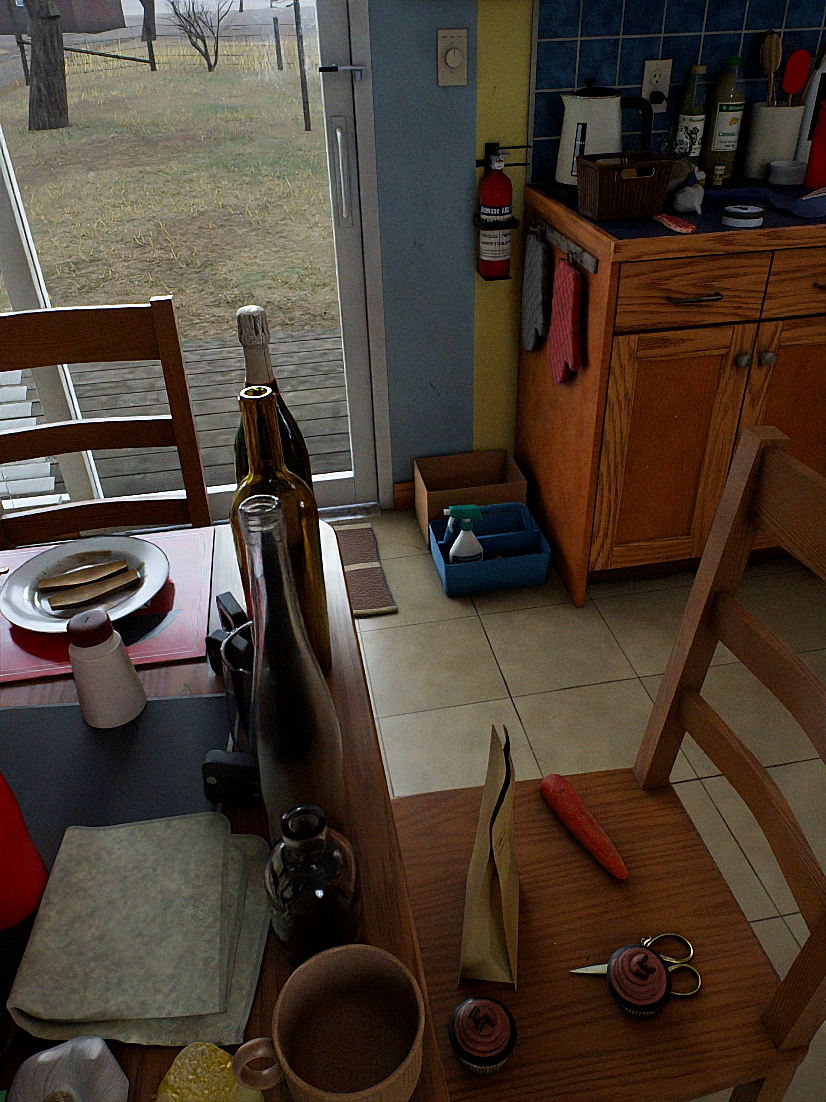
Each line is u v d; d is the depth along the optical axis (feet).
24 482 7.433
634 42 6.513
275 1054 1.629
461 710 6.075
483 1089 2.634
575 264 6.072
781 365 6.143
